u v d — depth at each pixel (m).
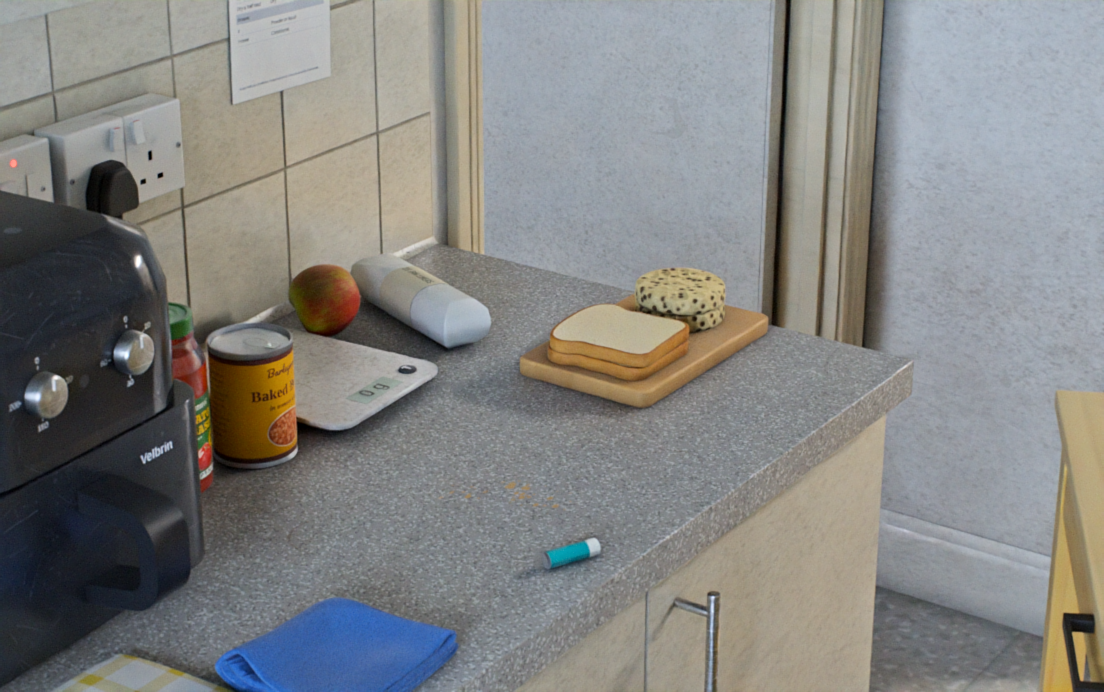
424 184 2.473
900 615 3.567
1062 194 3.260
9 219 1.648
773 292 3.604
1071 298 3.305
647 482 1.946
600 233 3.590
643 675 1.924
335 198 2.347
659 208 3.514
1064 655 2.253
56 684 1.636
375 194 2.403
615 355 2.110
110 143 1.999
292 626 1.662
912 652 3.461
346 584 1.775
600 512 1.892
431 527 1.866
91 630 1.653
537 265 3.679
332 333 2.230
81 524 1.618
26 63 1.948
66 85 1.994
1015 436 3.433
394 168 2.421
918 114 3.352
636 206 3.536
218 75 2.155
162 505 1.602
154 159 2.052
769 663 2.135
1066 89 3.205
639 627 1.898
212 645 1.687
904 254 3.443
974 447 3.481
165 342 1.667
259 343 1.960
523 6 3.525
